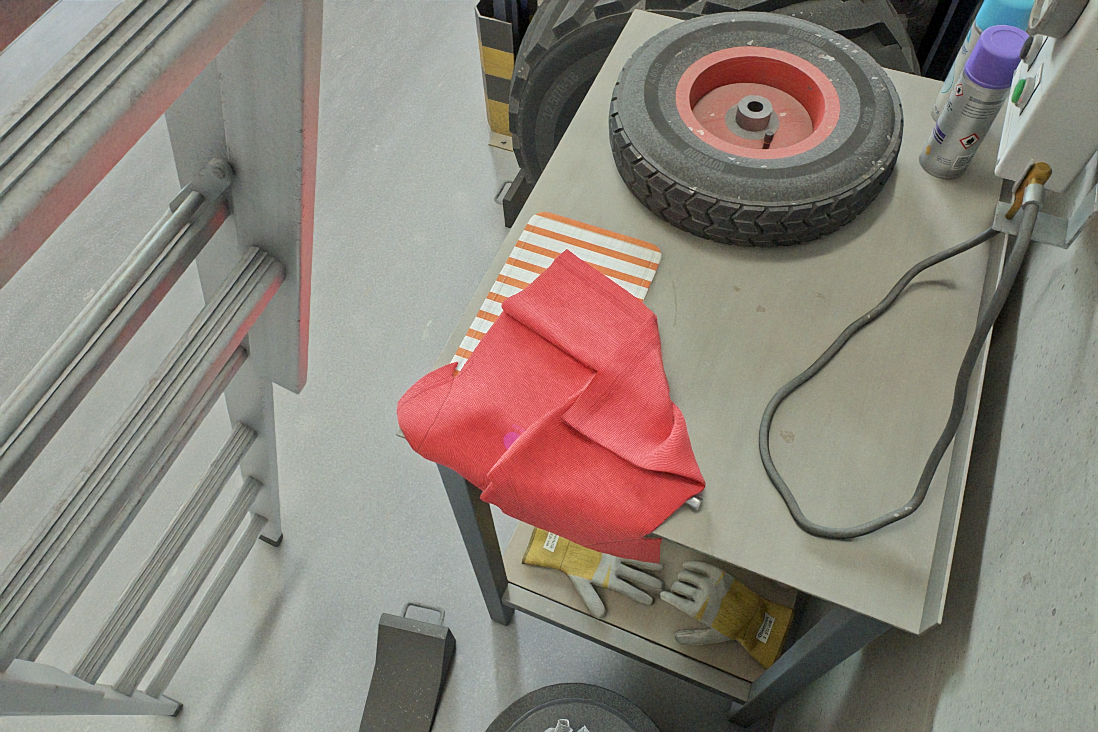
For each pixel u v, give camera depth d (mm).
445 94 2552
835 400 956
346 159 2421
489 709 1634
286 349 733
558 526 930
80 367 527
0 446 454
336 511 1857
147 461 525
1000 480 846
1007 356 962
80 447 1959
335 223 2295
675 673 1470
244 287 578
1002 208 800
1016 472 810
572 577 1535
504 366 984
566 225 1099
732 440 934
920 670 888
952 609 855
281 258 589
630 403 941
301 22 382
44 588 476
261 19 390
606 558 1556
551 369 981
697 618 1461
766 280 1047
